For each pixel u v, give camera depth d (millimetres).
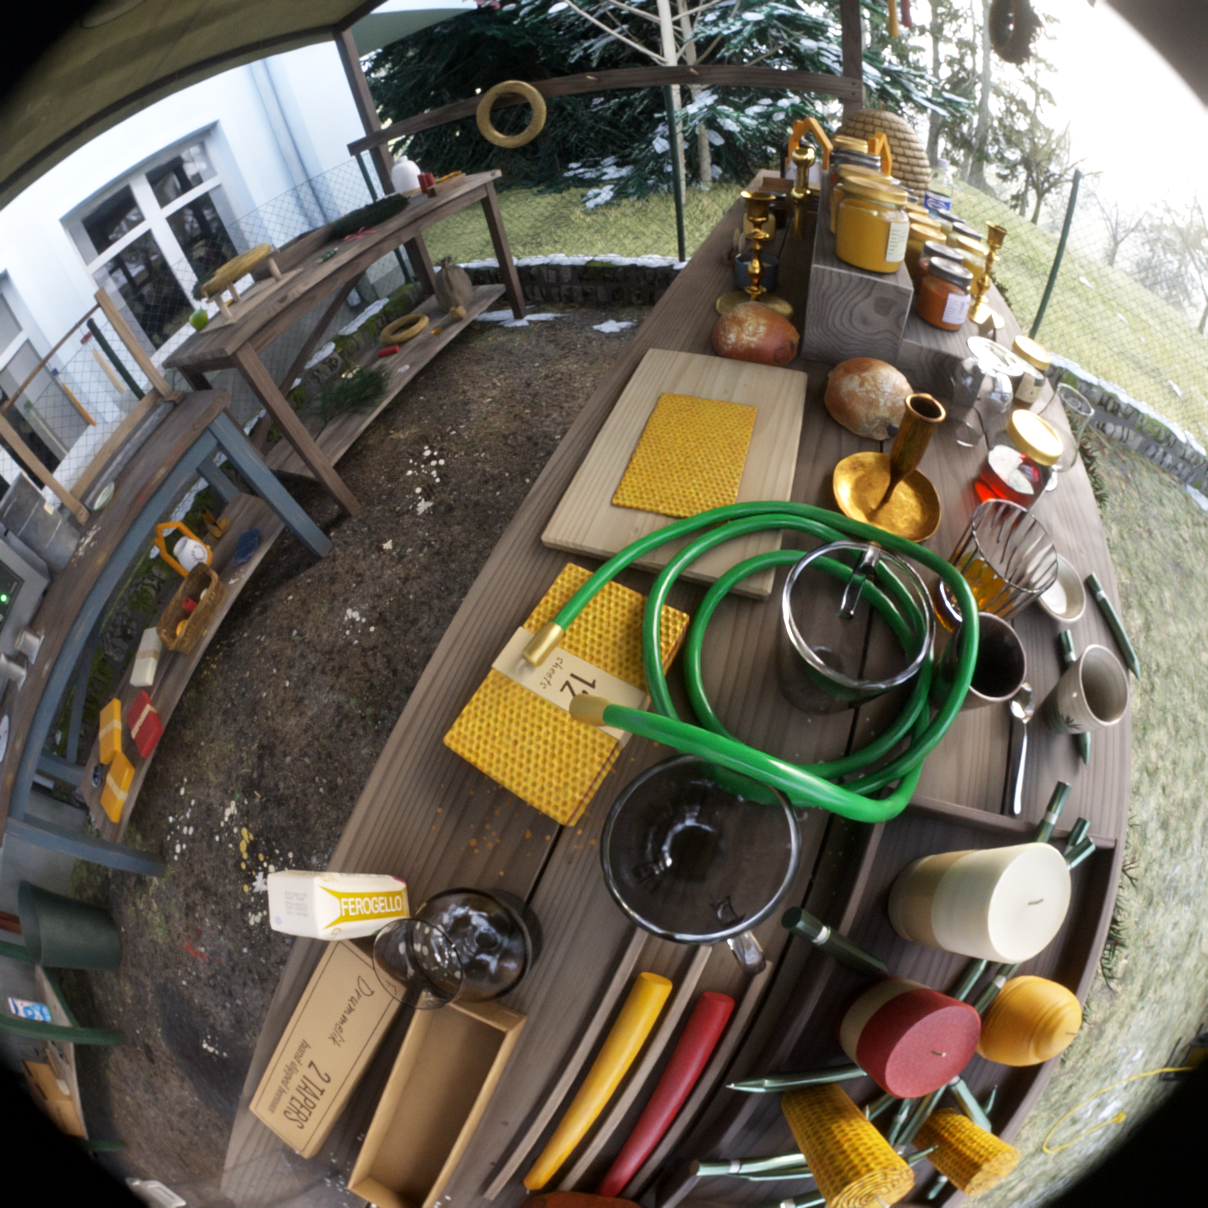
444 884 272
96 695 1186
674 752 304
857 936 213
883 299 396
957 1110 105
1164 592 939
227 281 952
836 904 223
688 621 332
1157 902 438
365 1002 212
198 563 1262
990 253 463
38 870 710
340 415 1685
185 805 1092
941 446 412
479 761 292
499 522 1502
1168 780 632
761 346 474
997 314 563
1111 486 1219
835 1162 73
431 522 1549
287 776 1130
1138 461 1263
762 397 456
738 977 218
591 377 1857
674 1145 149
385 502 1643
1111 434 1348
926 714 271
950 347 410
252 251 1056
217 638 1438
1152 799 634
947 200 682
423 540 1512
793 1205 76
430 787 311
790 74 807
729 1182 118
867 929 214
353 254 1180
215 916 888
